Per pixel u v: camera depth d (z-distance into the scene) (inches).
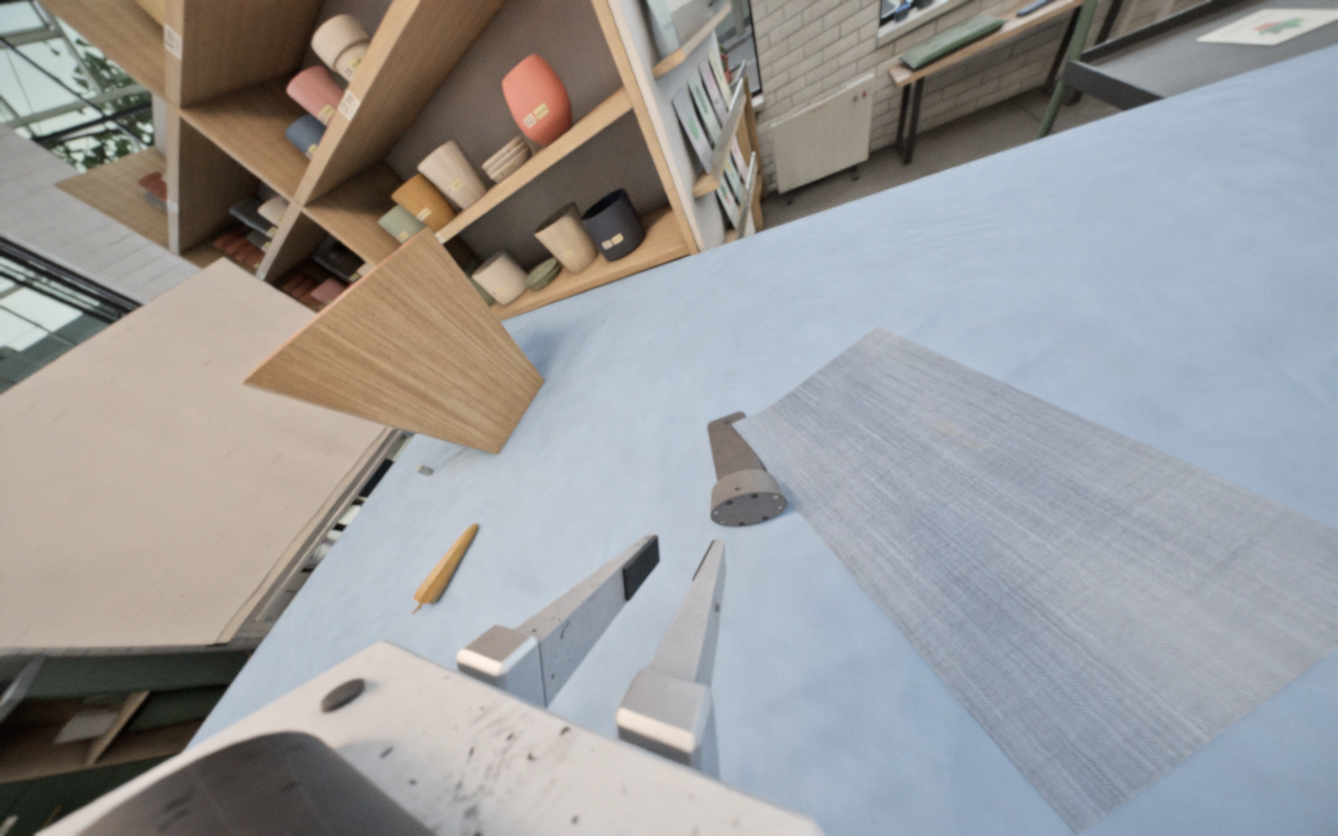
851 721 7.35
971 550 8.07
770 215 89.51
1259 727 5.04
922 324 12.54
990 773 6.07
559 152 23.79
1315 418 6.61
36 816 45.47
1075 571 7.03
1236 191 9.91
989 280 12.28
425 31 21.29
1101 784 5.42
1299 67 11.20
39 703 54.07
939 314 12.45
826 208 78.26
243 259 52.55
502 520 17.56
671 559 11.75
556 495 16.69
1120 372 8.74
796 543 10.13
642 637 10.62
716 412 14.89
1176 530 6.67
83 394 27.75
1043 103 63.56
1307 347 7.26
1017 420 9.21
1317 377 6.92
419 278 15.86
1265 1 21.82
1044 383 9.47
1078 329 9.86
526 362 22.98
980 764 6.18
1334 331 7.18
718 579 4.06
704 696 2.10
